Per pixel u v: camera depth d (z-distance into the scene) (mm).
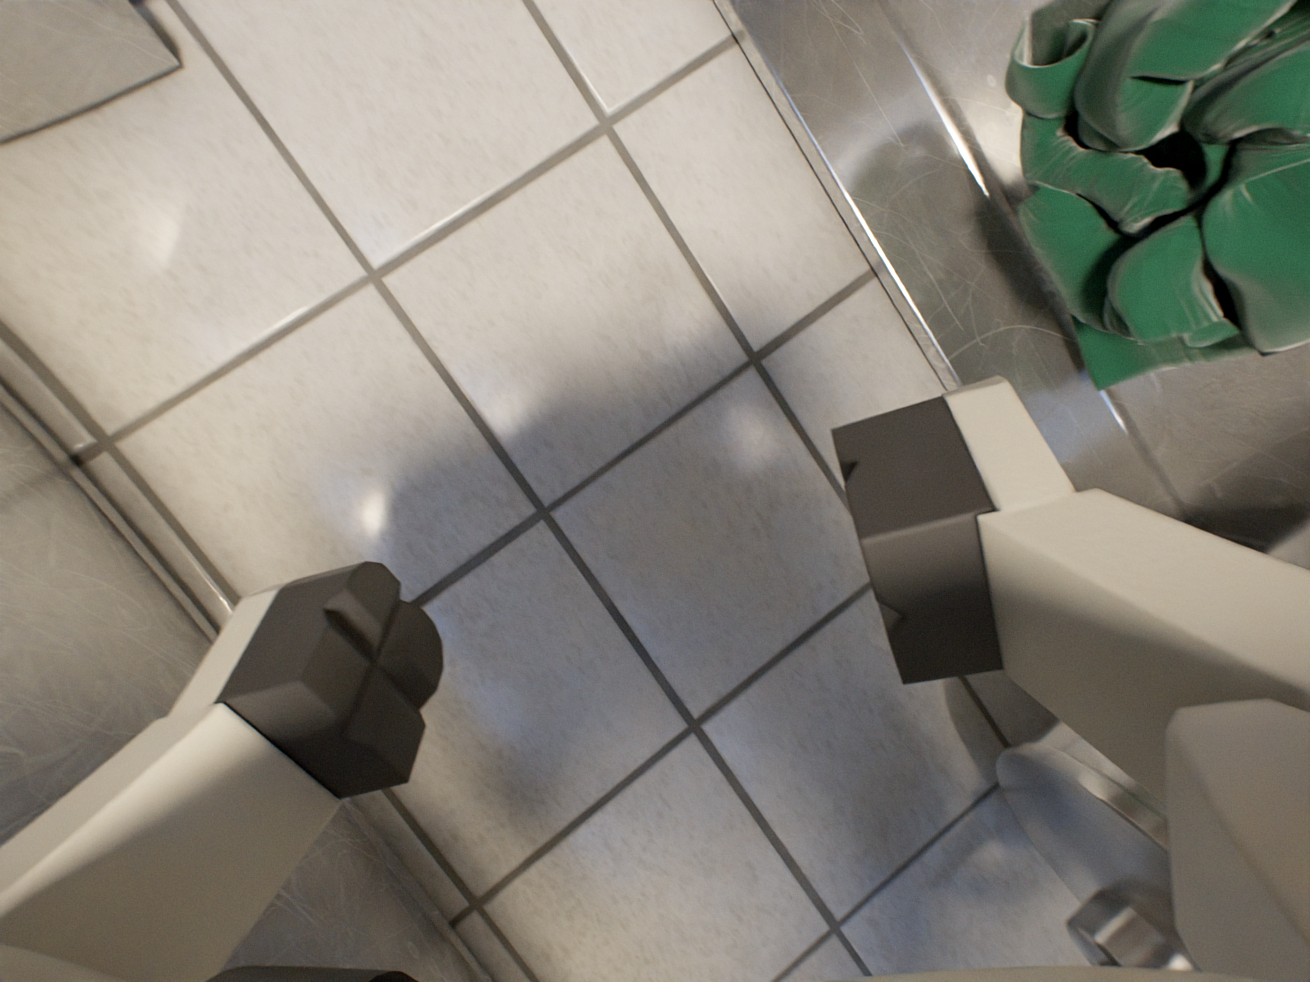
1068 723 59
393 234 409
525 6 421
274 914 294
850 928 470
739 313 447
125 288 385
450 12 412
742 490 449
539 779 431
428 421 415
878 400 465
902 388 468
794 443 455
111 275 384
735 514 449
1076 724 58
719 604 449
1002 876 489
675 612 444
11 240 377
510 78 419
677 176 438
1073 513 50
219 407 395
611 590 436
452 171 414
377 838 403
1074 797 336
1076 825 349
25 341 379
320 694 71
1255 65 297
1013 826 489
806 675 460
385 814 416
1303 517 419
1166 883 309
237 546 398
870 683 468
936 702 477
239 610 81
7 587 284
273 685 70
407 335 412
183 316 390
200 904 71
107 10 340
